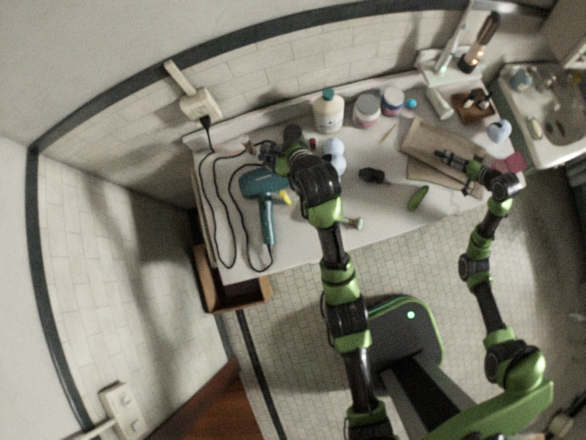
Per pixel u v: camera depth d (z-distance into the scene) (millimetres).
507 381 511
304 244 907
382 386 1350
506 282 1563
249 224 934
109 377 678
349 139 935
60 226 695
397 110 879
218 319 1684
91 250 817
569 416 1142
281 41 610
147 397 803
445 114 858
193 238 1714
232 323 1744
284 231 919
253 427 1629
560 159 832
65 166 766
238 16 507
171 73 582
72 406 475
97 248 852
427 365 1159
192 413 996
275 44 616
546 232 1557
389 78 845
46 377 451
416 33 655
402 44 702
